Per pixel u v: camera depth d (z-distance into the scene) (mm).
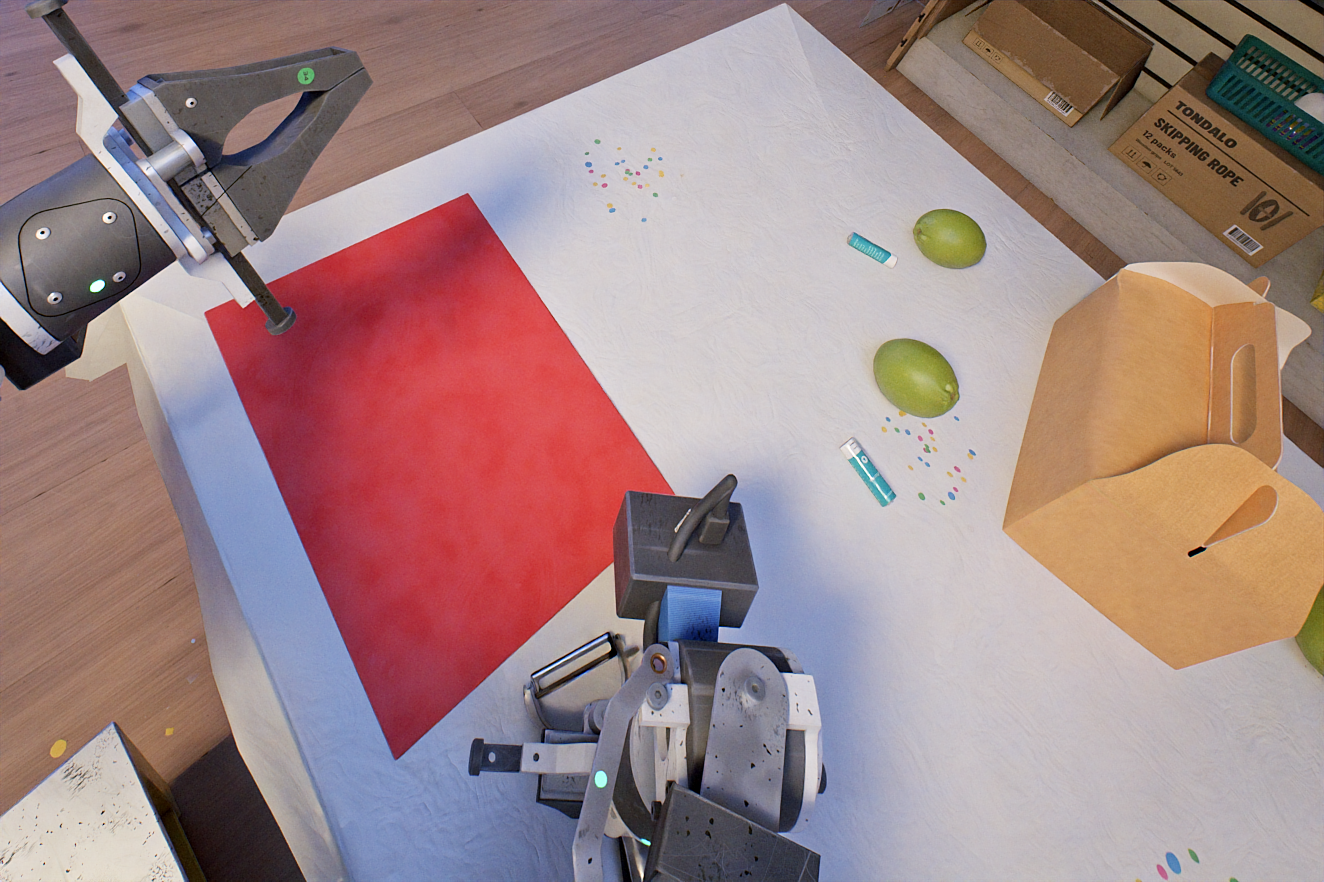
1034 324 779
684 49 943
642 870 402
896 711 506
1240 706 568
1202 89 1919
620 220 731
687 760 294
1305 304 1825
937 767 491
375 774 419
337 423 534
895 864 451
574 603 500
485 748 370
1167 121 1934
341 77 364
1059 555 589
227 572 468
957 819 474
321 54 380
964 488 632
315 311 586
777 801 274
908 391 631
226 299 578
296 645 448
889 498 594
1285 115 1783
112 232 291
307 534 484
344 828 401
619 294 674
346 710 434
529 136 775
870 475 604
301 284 598
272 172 345
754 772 280
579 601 502
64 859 538
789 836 447
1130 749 528
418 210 679
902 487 618
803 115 915
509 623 480
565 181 747
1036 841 477
